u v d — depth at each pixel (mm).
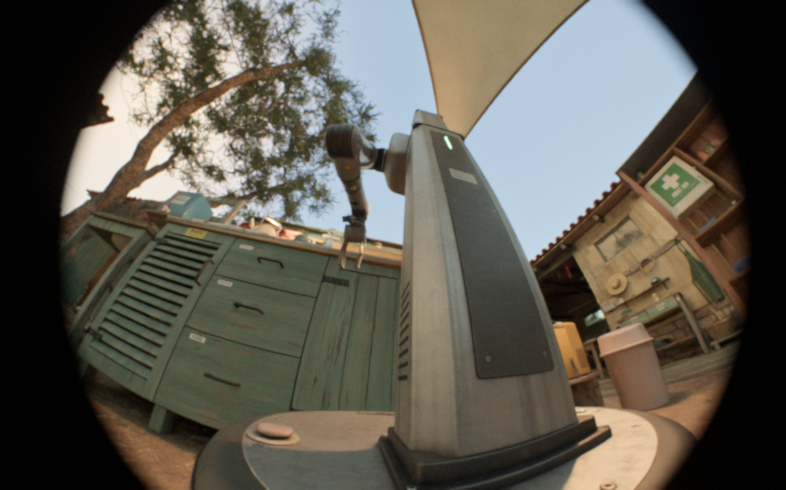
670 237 1618
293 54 1610
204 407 349
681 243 1455
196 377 385
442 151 340
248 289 618
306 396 481
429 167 283
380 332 687
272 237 771
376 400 537
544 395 107
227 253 668
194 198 1056
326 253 814
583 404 852
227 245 689
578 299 7248
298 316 626
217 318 516
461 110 1631
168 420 298
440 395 105
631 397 571
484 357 117
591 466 55
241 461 64
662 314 1418
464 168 310
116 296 368
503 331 133
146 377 305
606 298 2565
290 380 494
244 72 1247
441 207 217
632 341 670
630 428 76
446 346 122
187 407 325
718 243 531
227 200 1437
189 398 342
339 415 274
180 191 1041
